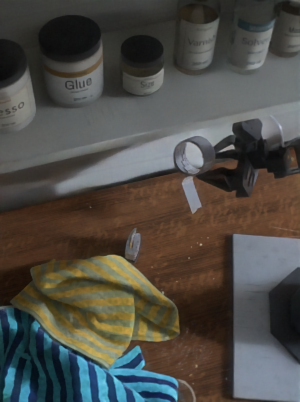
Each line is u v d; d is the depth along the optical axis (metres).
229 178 0.996
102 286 1.048
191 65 0.812
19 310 1.086
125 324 1.037
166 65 0.854
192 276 1.111
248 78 0.829
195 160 1.282
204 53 0.793
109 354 0.996
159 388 0.955
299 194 1.201
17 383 0.969
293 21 0.779
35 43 0.892
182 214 1.192
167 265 1.128
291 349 0.996
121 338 1.032
